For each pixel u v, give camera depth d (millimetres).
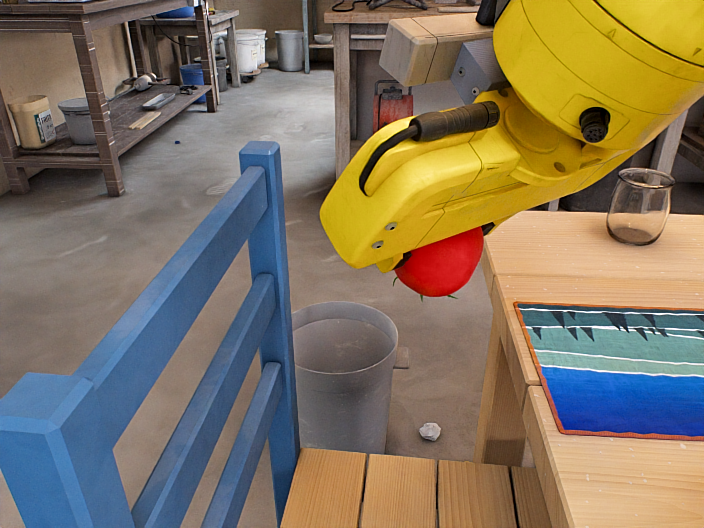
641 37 197
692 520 338
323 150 3426
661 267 609
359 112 2874
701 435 396
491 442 819
